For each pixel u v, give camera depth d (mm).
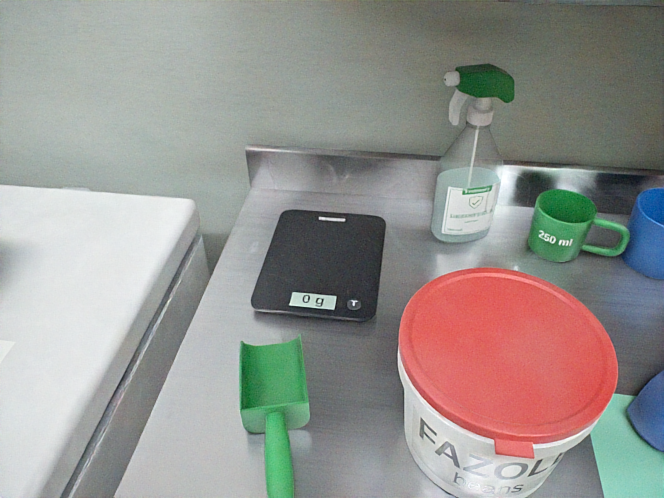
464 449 481
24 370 673
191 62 871
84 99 946
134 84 912
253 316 739
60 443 605
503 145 887
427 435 514
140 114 949
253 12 805
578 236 773
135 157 1012
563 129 854
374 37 803
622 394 640
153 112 942
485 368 480
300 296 741
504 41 780
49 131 1001
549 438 433
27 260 824
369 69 836
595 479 565
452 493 551
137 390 774
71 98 948
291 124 919
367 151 899
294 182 943
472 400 456
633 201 871
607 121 835
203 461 586
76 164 1043
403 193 925
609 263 806
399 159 883
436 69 821
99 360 684
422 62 817
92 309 747
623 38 755
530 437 430
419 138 901
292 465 581
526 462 475
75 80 924
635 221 765
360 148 930
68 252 836
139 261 818
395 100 863
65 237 863
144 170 1029
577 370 477
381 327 721
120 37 861
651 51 760
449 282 559
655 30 742
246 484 567
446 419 463
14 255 833
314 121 909
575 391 461
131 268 807
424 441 528
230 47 846
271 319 735
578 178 858
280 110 904
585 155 878
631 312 734
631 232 778
